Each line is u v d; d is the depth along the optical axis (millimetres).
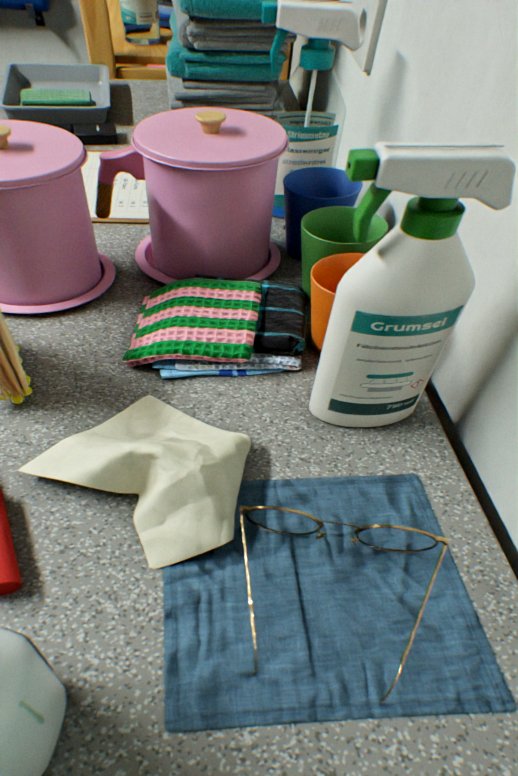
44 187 576
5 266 635
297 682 412
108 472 487
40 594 451
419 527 498
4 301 681
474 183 381
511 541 517
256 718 397
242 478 528
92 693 406
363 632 437
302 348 616
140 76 1280
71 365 625
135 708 400
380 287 434
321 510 506
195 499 472
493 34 515
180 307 637
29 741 331
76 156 589
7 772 320
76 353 638
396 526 449
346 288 448
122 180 899
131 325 673
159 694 406
